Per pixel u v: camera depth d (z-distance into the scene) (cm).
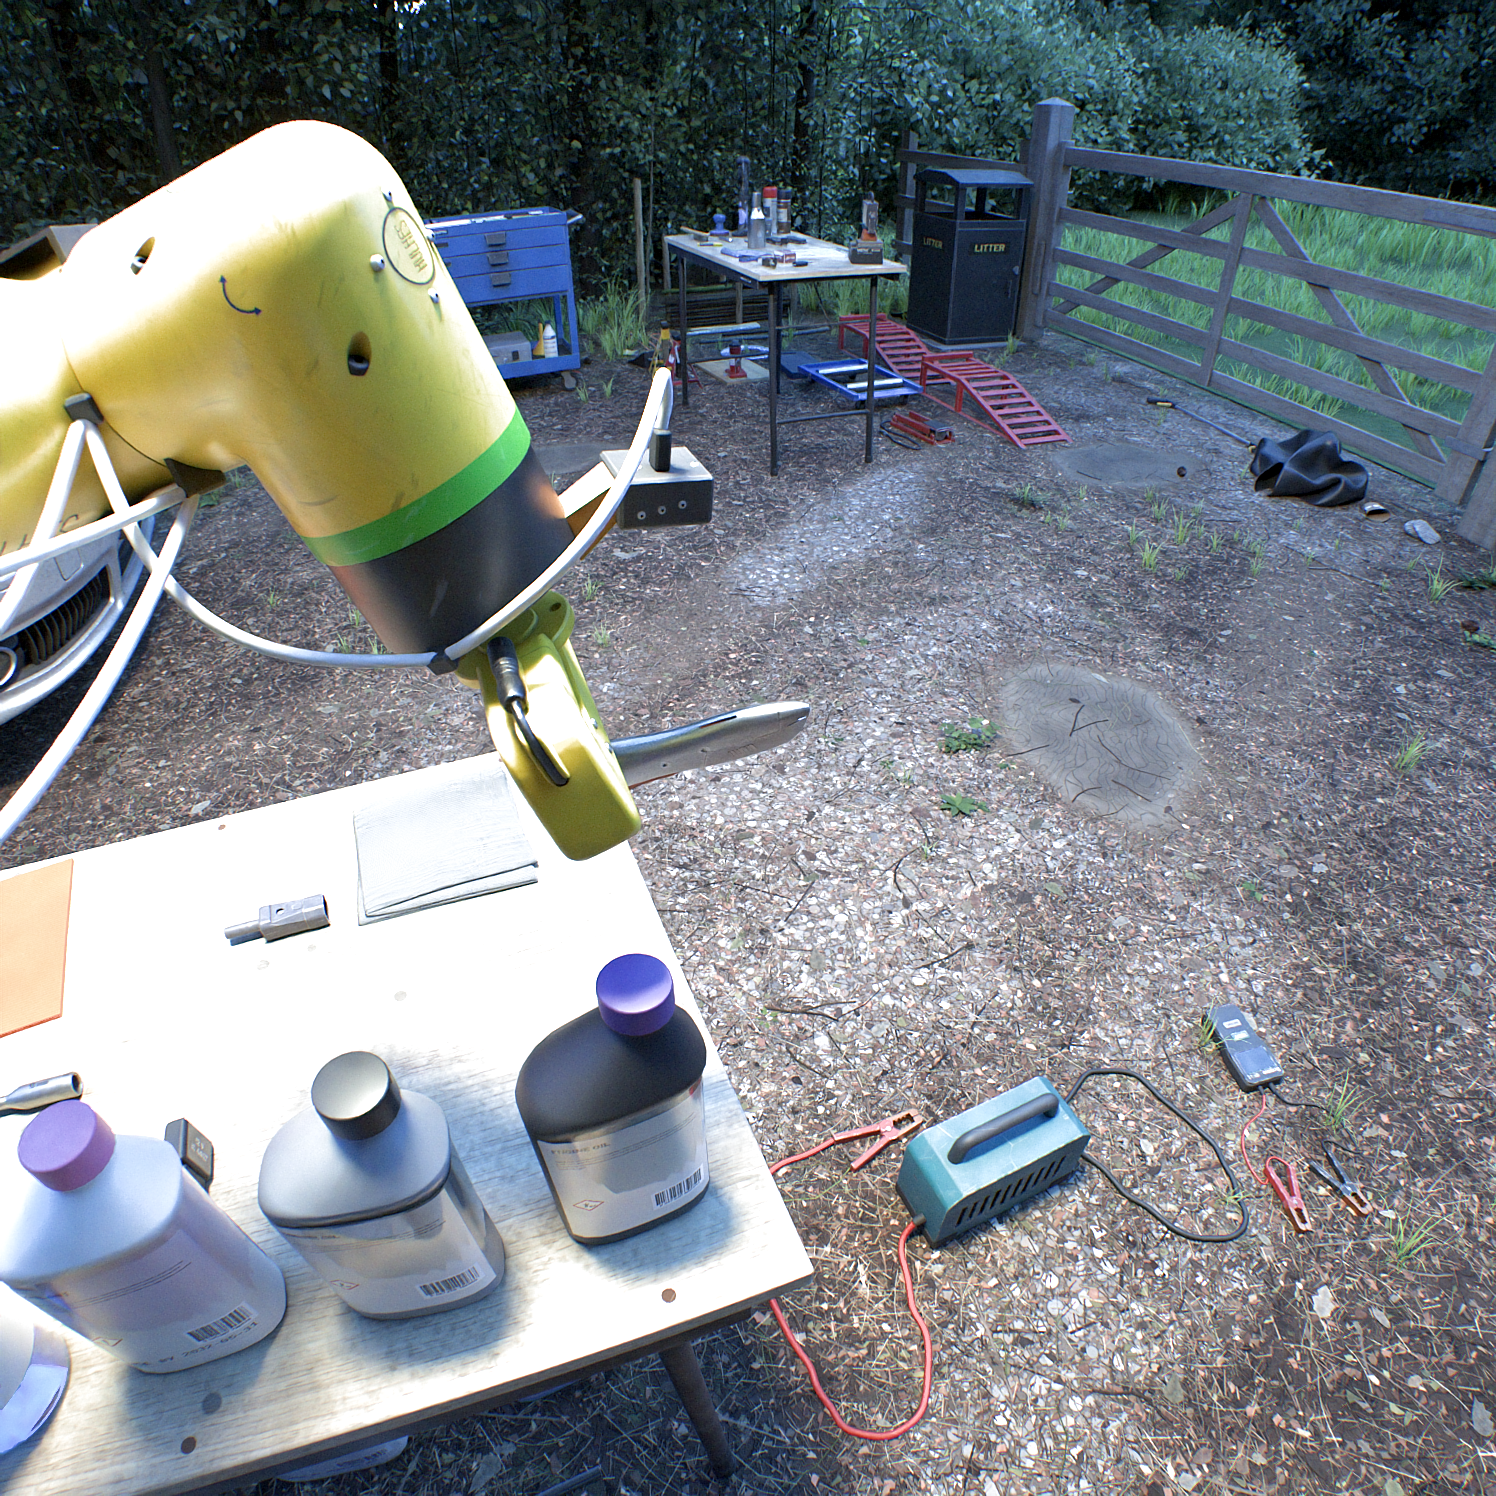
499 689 34.3
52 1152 35.3
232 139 510.0
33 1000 67.5
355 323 27.6
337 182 25.8
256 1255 48.1
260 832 84.4
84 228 28.8
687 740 46.1
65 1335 48.0
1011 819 203.6
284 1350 48.2
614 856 81.7
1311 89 1245.6
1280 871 187.9
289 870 80.4
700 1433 86.3
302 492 31.0
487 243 401.8
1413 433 345.6
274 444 29.6
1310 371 382.1
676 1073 44.9
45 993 68.1
